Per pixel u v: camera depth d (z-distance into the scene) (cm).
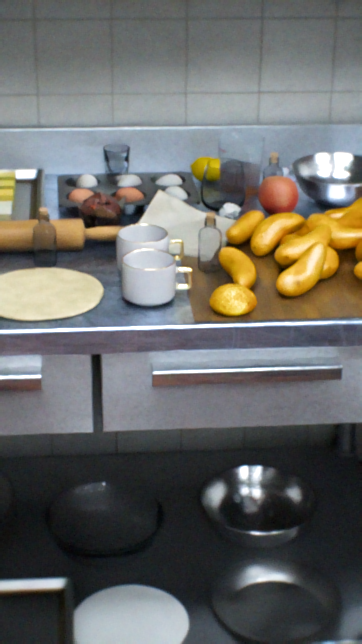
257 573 234.3
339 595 226.1
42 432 190.3
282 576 234.5
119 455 275.4
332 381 191.0
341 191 225.3
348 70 244.5
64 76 239.7
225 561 240.2
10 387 182.3
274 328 184.8
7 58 237.1
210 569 237.8
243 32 239.1
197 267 203.5
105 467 270.7
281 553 242.8
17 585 230.1
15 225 206.0
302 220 209.5
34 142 242.9
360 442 285.2
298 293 191.7
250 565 234.3
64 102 242.1
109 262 205.3
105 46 237.8
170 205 221.7
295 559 241.1
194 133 245.1
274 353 187.8
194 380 184.7
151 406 190.0
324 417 193.9
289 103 246.5
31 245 206.4
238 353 187.2
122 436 278.4
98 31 236.4
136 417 190.6
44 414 188.9
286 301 191.5
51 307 187.1
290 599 229.3
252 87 244.3
